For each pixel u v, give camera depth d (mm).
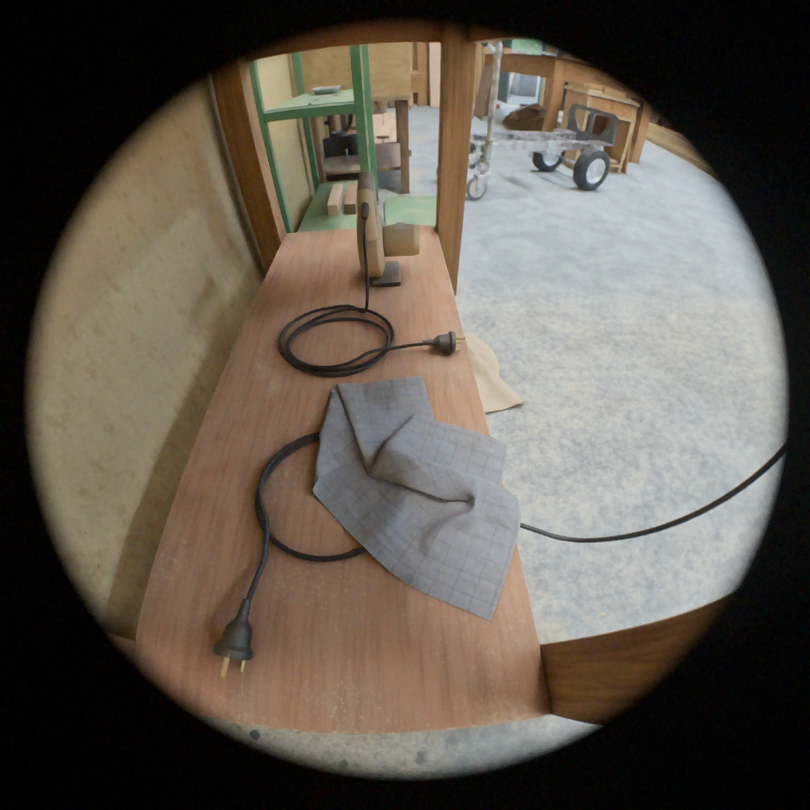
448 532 407
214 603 362
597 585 555
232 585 376
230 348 837
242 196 857
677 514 629
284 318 719
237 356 643
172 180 580
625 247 1412
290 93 1319
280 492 457
